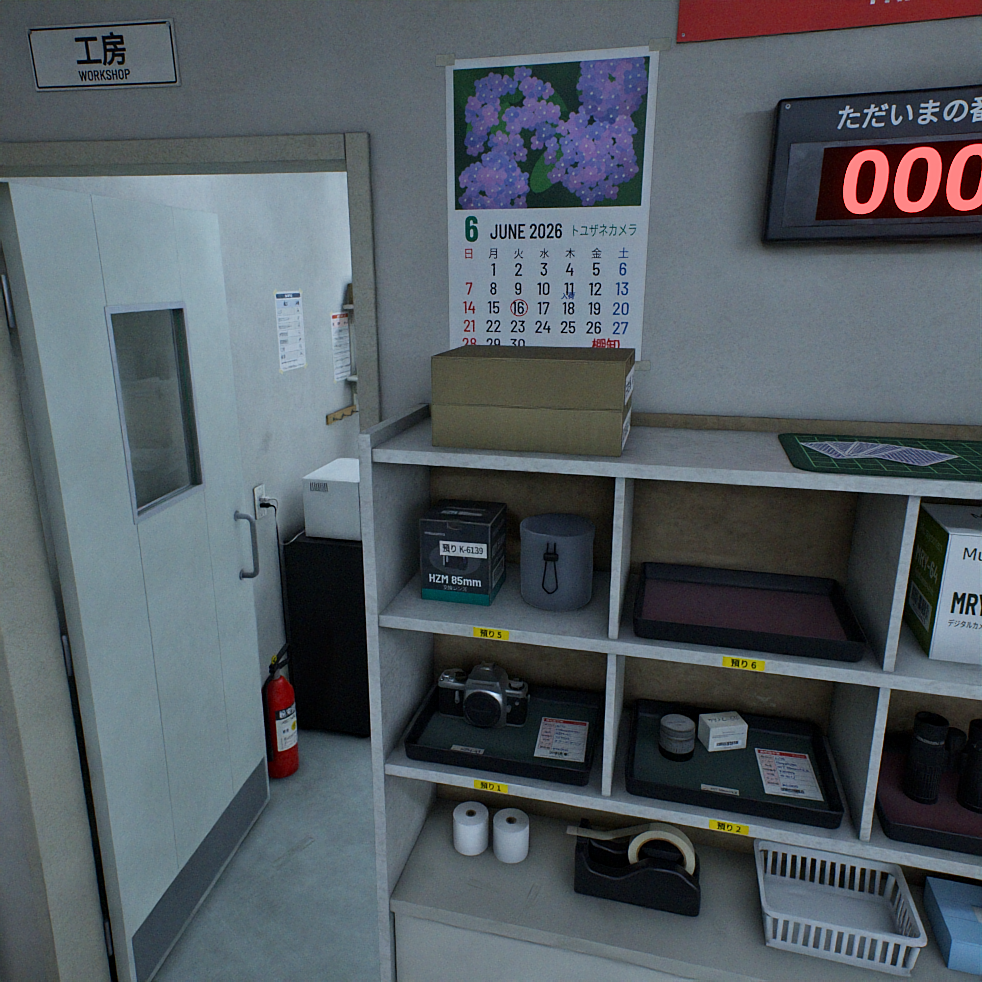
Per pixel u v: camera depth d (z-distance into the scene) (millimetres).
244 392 2698
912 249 1018
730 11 994
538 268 1139
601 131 1070
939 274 1018
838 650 943
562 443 977
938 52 958
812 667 941
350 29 1117
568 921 1163
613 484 1188
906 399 1066
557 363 949
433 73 1105
